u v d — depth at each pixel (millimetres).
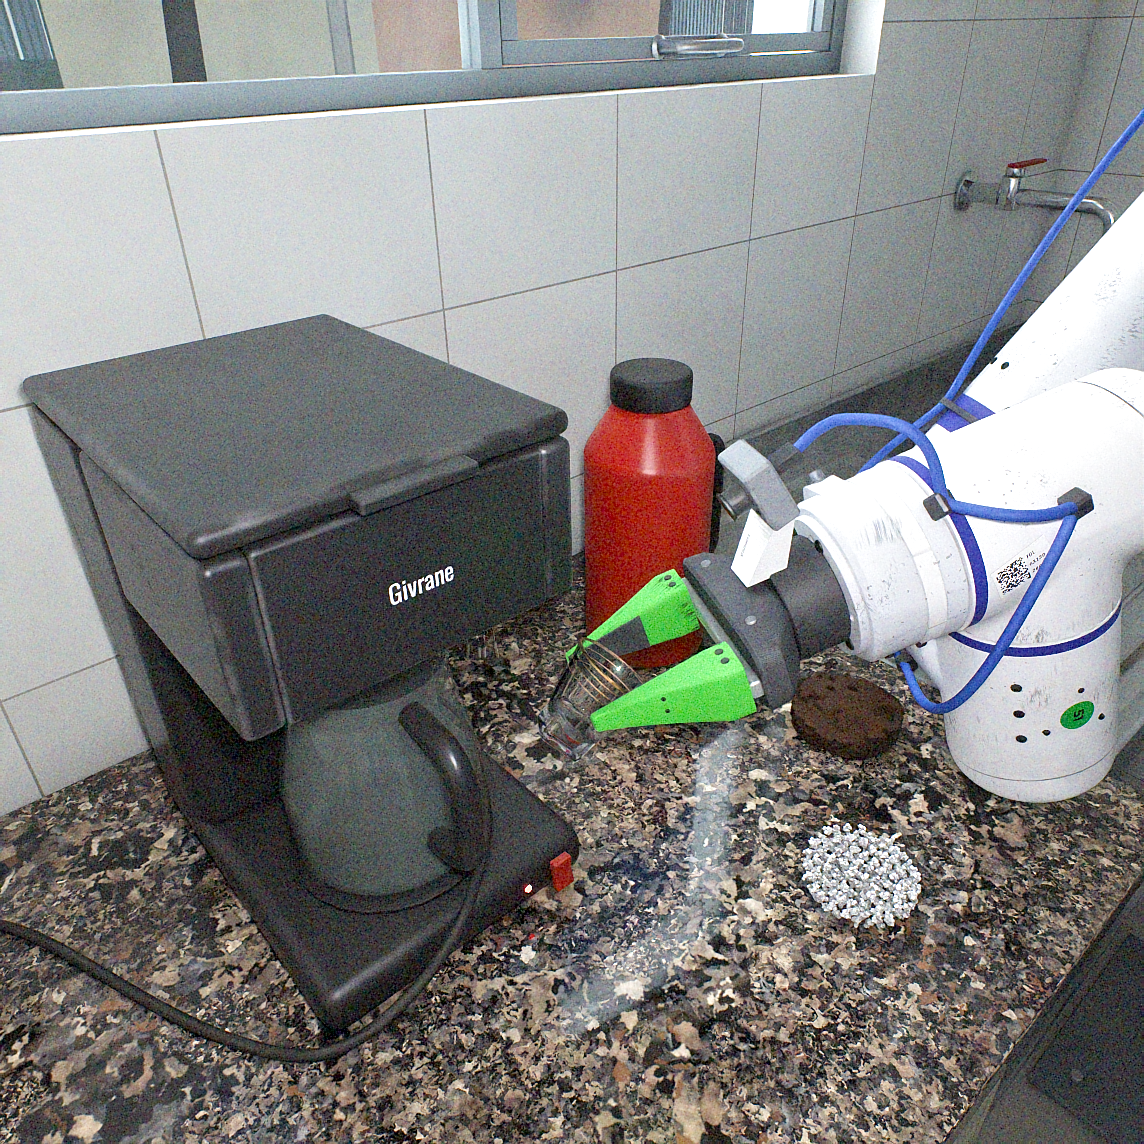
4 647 615
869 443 1228
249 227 615
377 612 401
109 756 699
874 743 679
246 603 355
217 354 518
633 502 705
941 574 434
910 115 1070
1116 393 451
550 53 772
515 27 741
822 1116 464
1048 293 1454
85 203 545
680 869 602
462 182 709
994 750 540
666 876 597
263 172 607
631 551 729
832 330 1137
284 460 386
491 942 556
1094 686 498
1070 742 518
